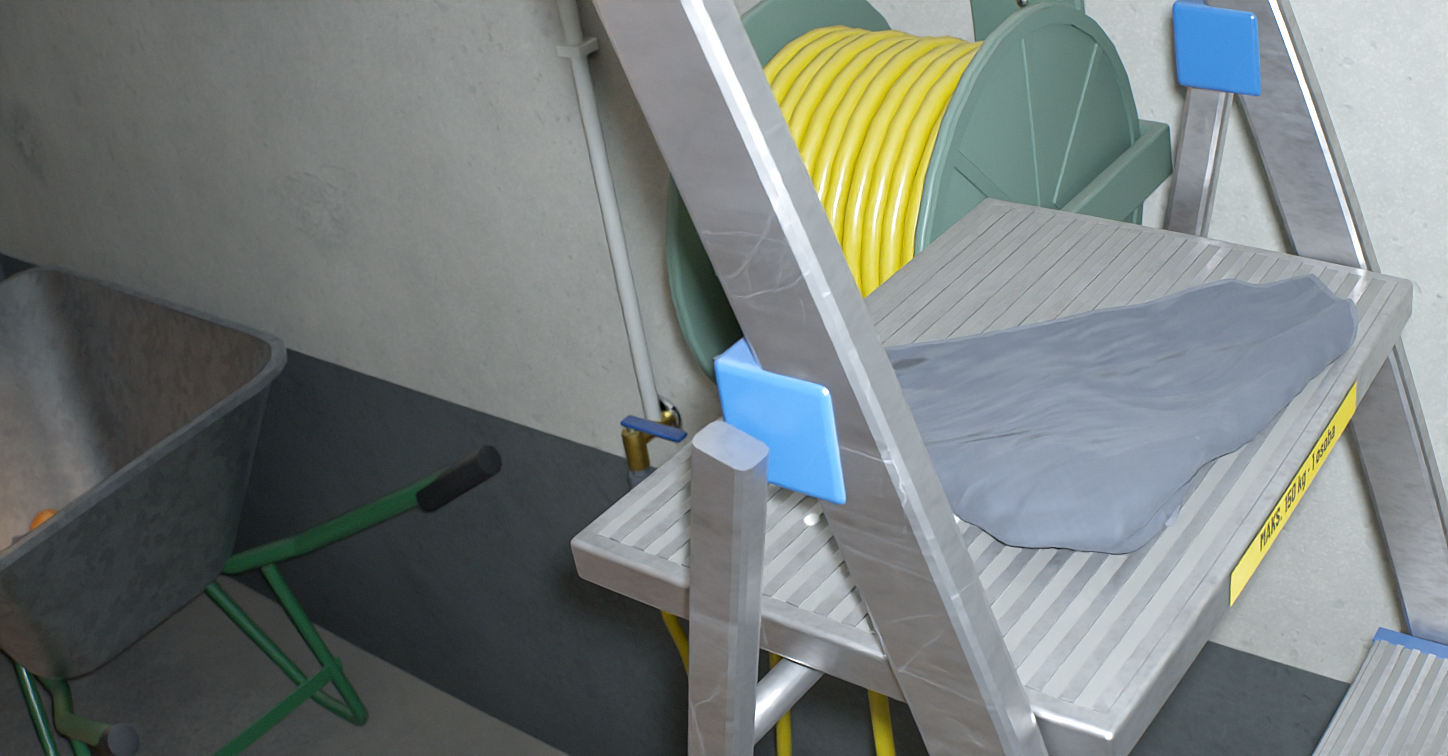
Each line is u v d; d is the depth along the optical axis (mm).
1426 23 970
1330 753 779
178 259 2341
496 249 1787
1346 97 1041
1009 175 1003
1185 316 732
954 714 535
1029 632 572
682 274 1080
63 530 1826
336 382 2179
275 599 2701
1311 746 1340
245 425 2036
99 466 2446
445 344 1949
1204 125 802
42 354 2492
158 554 2014
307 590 2586
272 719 2219
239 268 2219
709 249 506
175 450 1937
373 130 1836
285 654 2426
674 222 1066
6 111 2560
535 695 2229
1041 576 598
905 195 987
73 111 2368
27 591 1825
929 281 816
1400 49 993
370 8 1729
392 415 2117
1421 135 1013
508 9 1581
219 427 1989
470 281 1850
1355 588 1232
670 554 656
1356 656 1262
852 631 594
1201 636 569
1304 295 729
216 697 2505
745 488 520
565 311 1758
